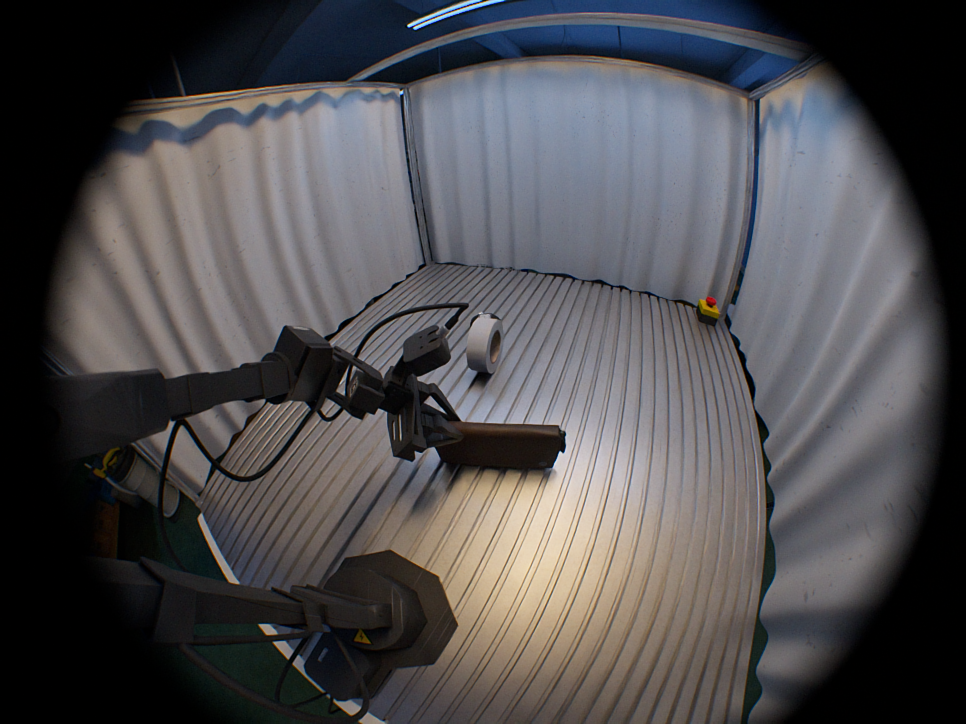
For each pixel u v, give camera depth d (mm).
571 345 697
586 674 186
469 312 841
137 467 544
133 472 496
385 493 435
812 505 170
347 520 392
